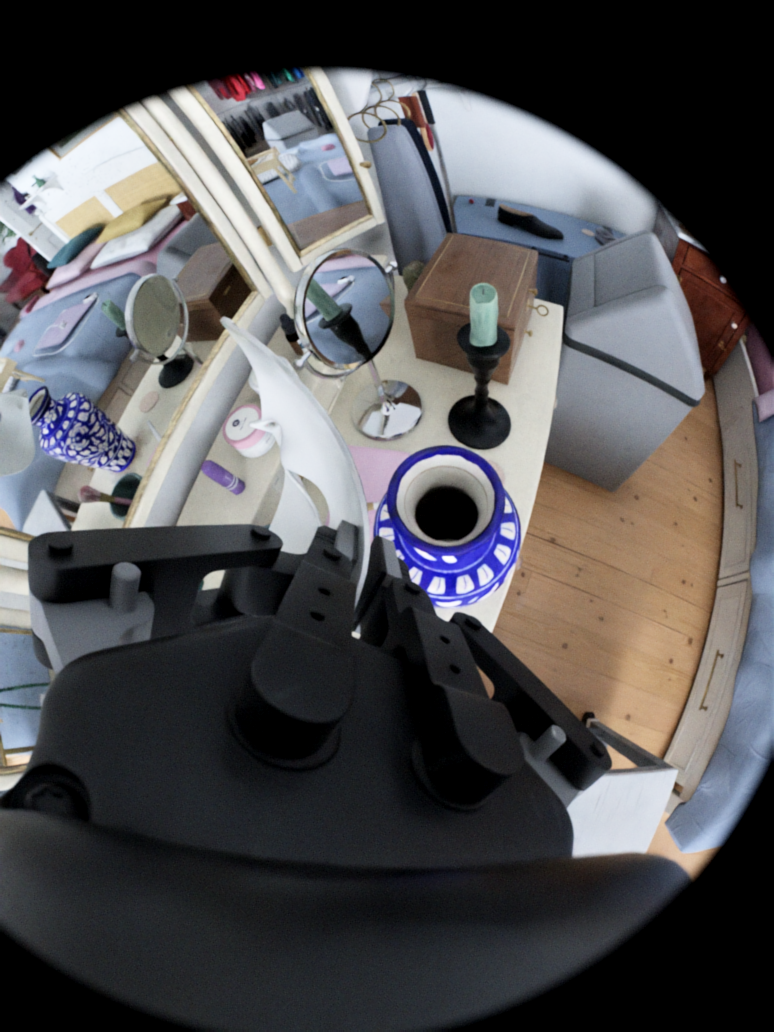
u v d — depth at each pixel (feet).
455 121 1.812
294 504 0.743
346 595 0.221
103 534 0.198
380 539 0.426
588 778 0.174
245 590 0.288
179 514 1.809
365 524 0.344
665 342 1.271
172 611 0.234
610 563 3.226
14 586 0.856
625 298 1.284
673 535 2.937
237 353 1.707
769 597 1.369
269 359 0.332
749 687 1.361
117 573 0.175
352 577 0.409
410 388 1.671
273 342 1.731
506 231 2.704
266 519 1.693
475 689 0.180
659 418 1.884
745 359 1.679
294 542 0.756
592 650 3.140
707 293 1.515
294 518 0.751
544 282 3.034
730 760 1.250
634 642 2.956
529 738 0.220
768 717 0.995
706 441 2.807
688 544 2.832
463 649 0.217
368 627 0.327
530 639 3.423
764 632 1.348
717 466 2.708
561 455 3.318
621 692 2.902
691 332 1.189
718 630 2.266
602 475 3.138
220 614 0.286
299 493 0.709
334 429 0.310
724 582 2.352
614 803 1.347
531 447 1.459
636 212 1.710
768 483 1.493
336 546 0.352
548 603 3.423
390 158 1.265
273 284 1.380
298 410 0.464
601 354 1.777
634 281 1.201
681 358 1.264
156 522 1.685
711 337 2.003
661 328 1.206
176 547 0.222
